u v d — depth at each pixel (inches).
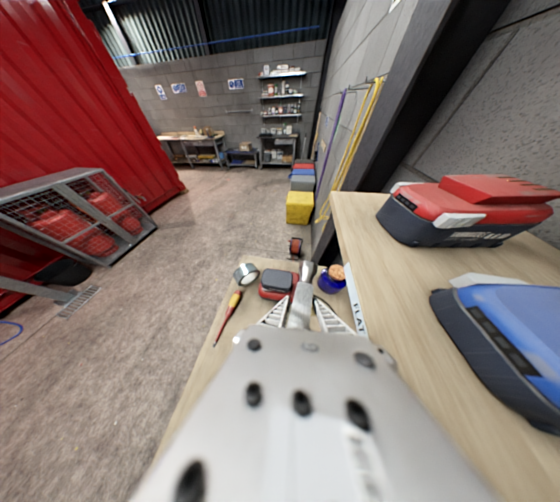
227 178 150.74
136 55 133.85
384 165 16.71
